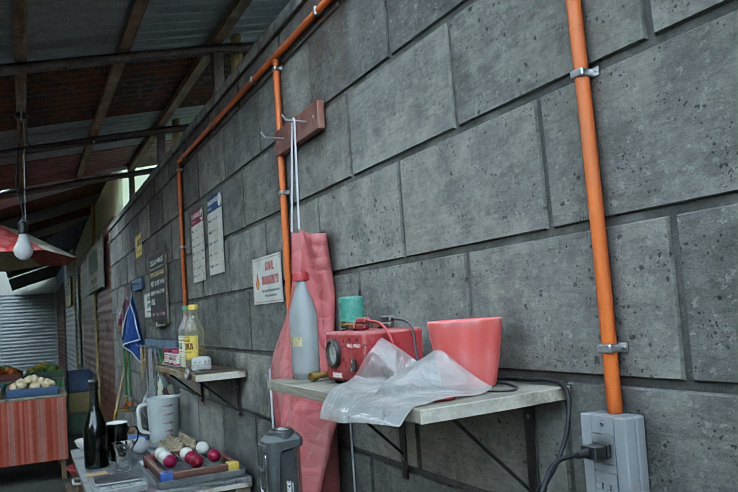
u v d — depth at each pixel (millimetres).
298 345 1252
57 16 2168
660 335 771
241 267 2232
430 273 1206
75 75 2749
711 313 711
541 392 876
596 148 840
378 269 1380
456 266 1133
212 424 2630
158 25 2470
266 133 1980
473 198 1087
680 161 742
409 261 1281
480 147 1068
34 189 4466
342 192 1526
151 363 3547
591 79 856
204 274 2663
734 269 686
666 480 765
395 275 1318
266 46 1963
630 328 810
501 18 1013
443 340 939
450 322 930
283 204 1819
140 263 4129
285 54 1830
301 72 1729
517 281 996
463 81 1105
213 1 2359
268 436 948
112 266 5476
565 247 906
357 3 1438
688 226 734
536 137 951
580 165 878
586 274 873
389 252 1339
